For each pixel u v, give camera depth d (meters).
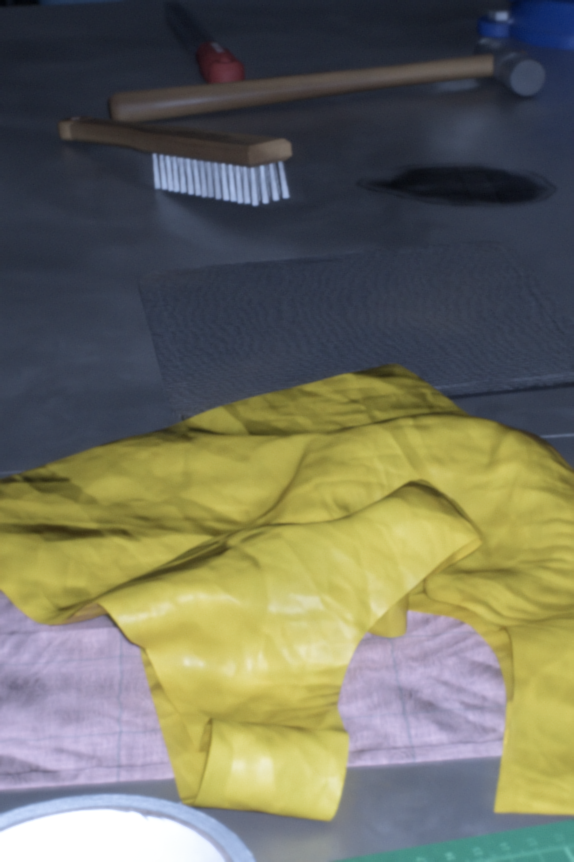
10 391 1.084
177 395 1.064
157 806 0.632
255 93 1.537
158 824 0.629
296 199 1.355
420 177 1.383
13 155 1.470
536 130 1.475
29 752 0.771
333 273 1.218
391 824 0.723
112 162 1.445
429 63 1.571
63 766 0.762
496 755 0.758
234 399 1.056
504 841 0.707
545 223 1.292
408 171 1.397
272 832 0.721
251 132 1.498
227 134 1.327
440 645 0.830
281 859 0.707
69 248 1.285
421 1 1.850
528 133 1.469
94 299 1.202
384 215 1.318
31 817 0.632
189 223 1.319
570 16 1.677
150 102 1.519
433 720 0.780
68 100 1.596
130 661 0.828
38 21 1.838
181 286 1.208
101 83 1.638
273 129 1.503
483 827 0.719
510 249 1.243
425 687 0.802
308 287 1.198
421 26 1.766
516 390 1.056
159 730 0.781
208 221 1.321
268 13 1.831
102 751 0.770
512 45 1.695
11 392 1.083
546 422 1.022
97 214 1.343
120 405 1.062
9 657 0.835
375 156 1.433
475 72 1.575
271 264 1.236
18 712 0.797
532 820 0.722
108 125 1.436
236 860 0.604
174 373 1.090
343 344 1.117
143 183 1.399
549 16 1.687
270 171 1.284
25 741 0.778
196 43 1.689
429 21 1.781
